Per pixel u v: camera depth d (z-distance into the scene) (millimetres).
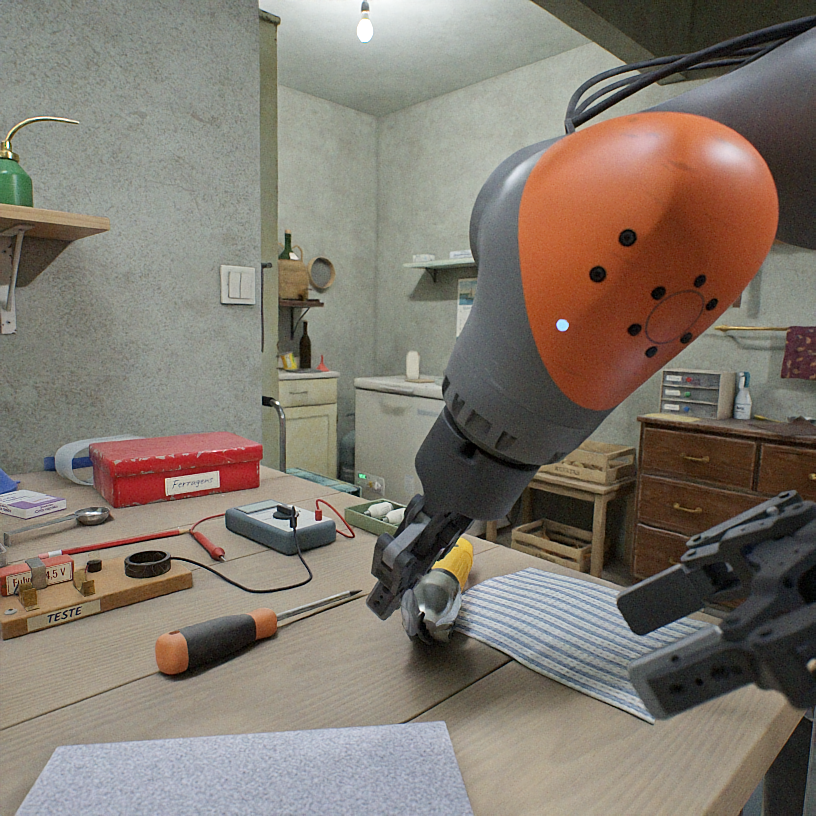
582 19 2259
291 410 3504
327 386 3662
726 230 285
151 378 1250
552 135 3275
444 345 3947
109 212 1162
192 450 971
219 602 609
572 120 394
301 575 679
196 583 652
